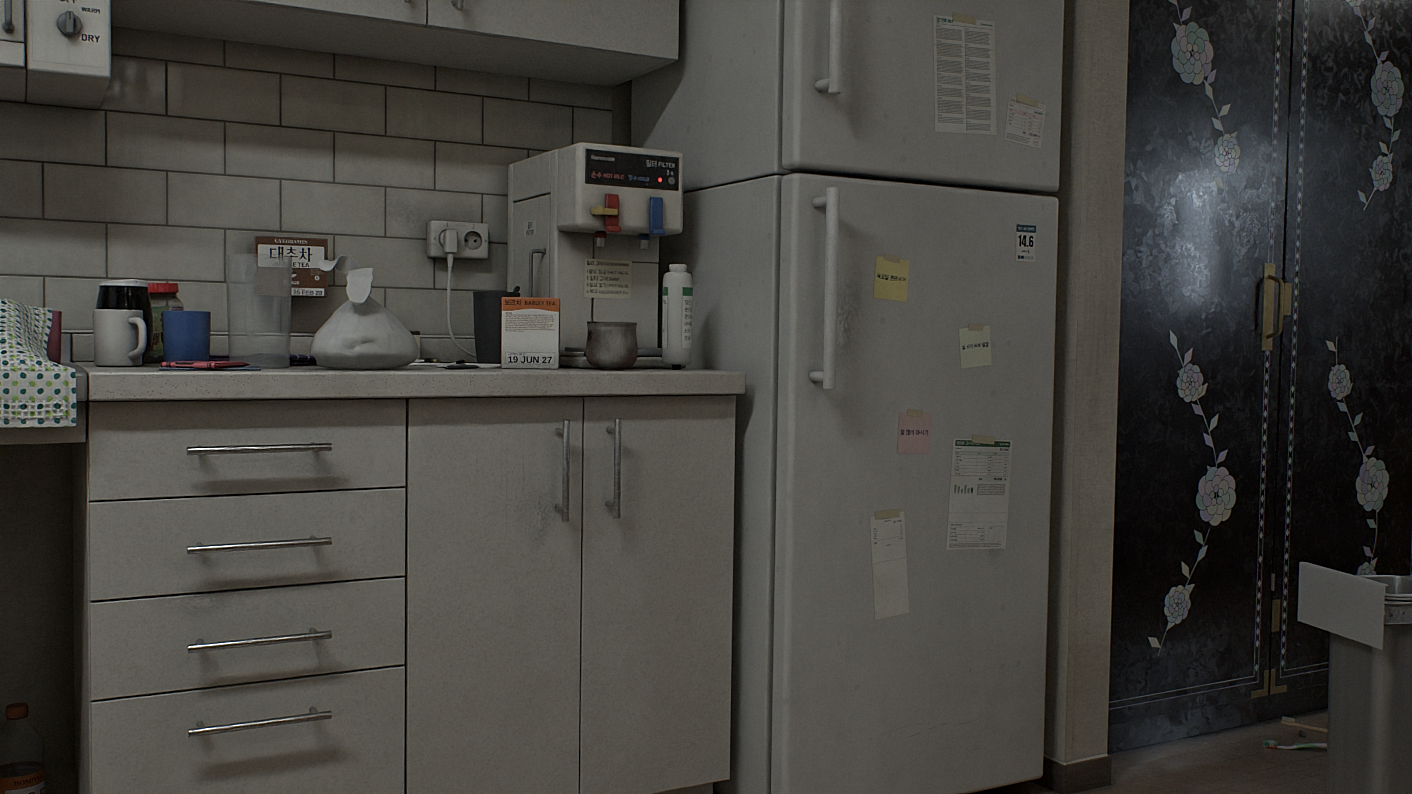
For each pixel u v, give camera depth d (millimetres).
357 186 2442
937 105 2266
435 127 2512
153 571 1781
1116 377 2523
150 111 2255
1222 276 2786
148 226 2263
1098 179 2472
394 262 2484
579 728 2128
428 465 1971
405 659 1981
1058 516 2509
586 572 2113
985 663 2386
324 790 1915
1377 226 3054
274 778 1877
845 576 2215
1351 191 2997
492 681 2040
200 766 1825
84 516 1836
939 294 2289
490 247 2580
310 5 2082
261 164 2353
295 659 1884
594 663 2129
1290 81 2872
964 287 2317
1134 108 2627
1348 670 2296
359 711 1935
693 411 2200
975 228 2324
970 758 2379
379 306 2003
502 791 2057
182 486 1795
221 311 2330
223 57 2311
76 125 2199
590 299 2374
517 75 2588
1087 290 2472
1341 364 3010
